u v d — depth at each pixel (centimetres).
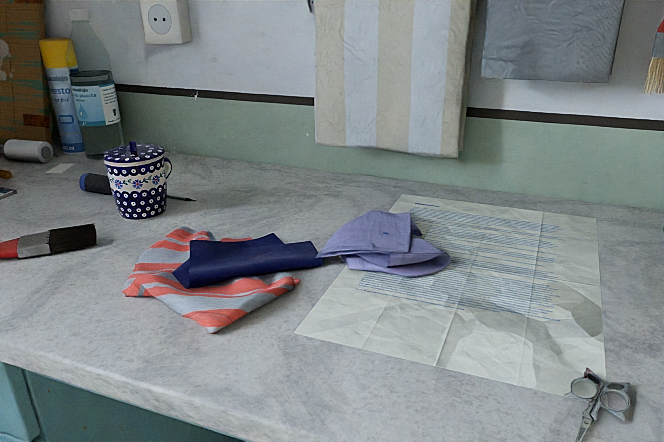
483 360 53.1
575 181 88.7
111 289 66.3
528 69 79.0
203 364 53.3
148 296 64.7
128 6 107.3
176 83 110.2
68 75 110.3
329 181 99.1
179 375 51.9
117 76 115.0
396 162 99.1
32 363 56.5
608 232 78.2
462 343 55.5
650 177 84.3
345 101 90.7
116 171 80.6
